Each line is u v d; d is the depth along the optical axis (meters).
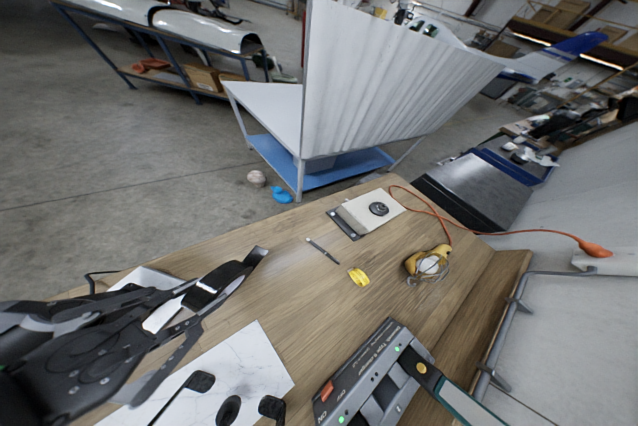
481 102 6.976
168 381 0.239
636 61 5.354
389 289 0.398
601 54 5.697
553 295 0.339
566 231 0.504
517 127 1.830
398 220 0.544
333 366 0.292
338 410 0.225
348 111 0.671
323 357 0.296
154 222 1.134
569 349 0.250
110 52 2.339
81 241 0.977
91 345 0.117
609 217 0.468
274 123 0.963
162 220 1.154
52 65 1.873
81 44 2.286
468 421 0.170
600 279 0.322
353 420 0.223
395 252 0.466
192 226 1.177
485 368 0.257
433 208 0.613
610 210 0.493
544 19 6.440
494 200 0.708
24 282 0.825
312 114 0.581
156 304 0.161
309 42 0.387
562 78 7.578
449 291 0.433
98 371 0.109
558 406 0.205
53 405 0.095
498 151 1.133
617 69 6.551
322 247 0.423
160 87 2.113
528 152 1.260
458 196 0.663
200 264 0.337
